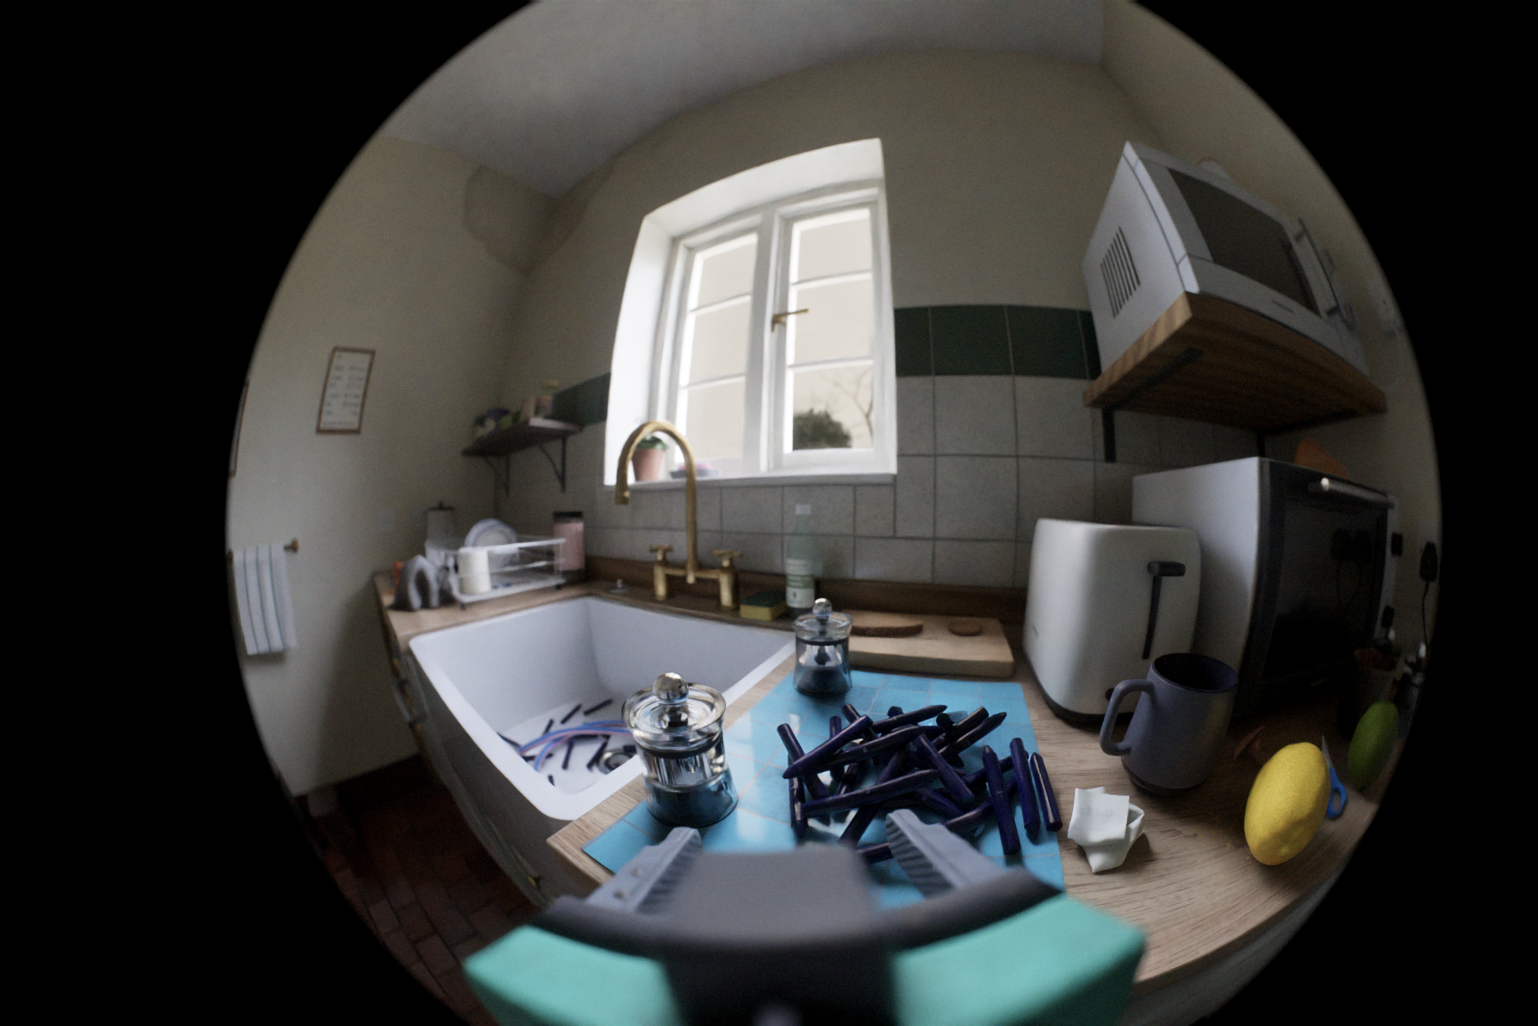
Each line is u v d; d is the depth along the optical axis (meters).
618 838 0.162
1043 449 0.613
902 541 0.708
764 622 0.655
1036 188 0.537
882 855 0.161
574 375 0.989
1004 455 0.638
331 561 0.436
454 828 0.566
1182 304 0.211
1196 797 0.142
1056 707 0.311
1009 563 0.648
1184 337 0.244
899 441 0.696
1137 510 0.463
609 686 0.775
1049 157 0.504
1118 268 0.368
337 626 0.436
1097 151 0.449
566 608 0.710
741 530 0.814
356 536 0.564
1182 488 0.329
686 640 0.678
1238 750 0.150
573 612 0.729
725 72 0.624
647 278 0.976
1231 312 0.180
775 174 0.780
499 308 1.059
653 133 0.877
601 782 0.223
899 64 0.555
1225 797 0.124
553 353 1.036
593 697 0.736
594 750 0.544
